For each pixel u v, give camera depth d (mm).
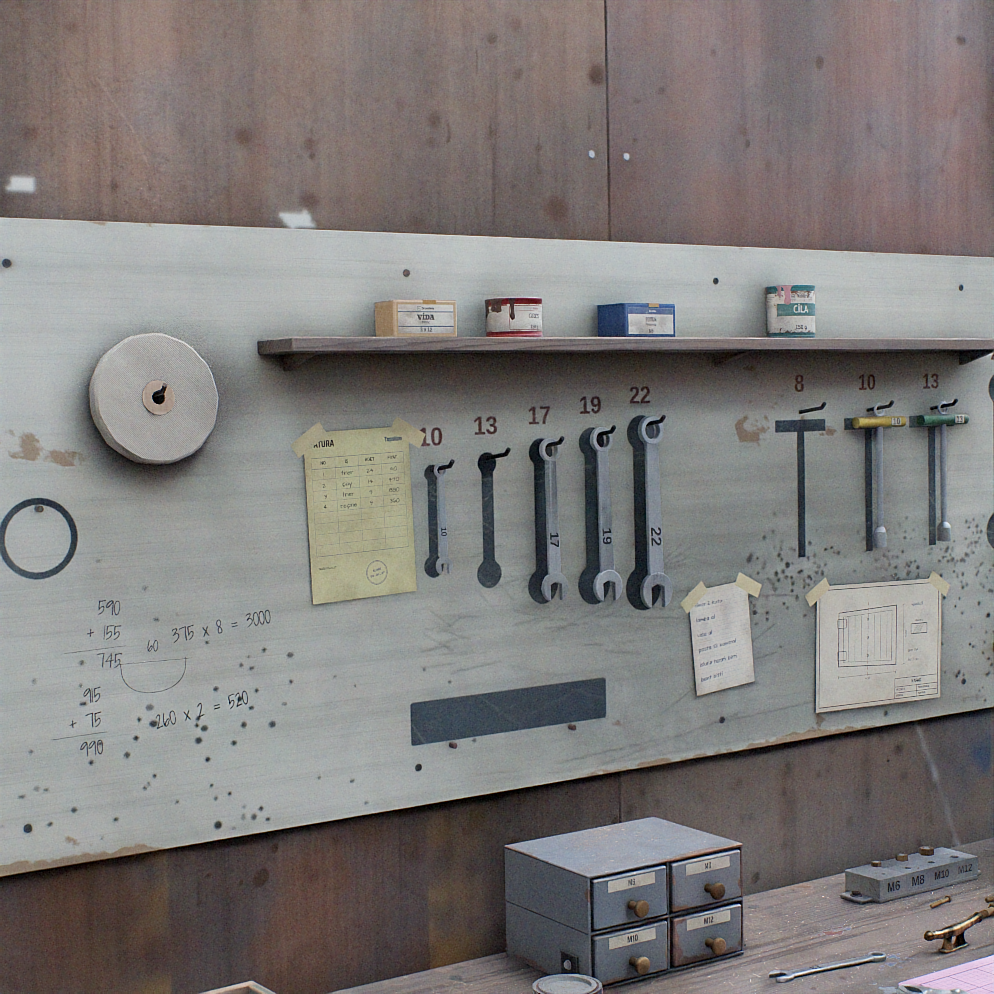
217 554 2052
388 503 2175
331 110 2139
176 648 2027
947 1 2736
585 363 2340
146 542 2002
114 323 1971
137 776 2006
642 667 2413
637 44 2398
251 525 2075
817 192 2595
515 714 2296
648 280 2395
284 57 2101
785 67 2551
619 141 2387
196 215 2045
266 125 2091
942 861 2547
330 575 2133
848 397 2614
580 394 2337
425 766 2222
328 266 2120
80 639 1962
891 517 2674
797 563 2568
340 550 2140
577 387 2334
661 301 2409
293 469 2103
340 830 2183
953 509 2751
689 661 2460
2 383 1902
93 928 2006
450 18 2229
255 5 2077
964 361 2736
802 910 2436
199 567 2039
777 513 2543
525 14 2293
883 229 2674
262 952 2128
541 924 2196
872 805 2706
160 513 2010
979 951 2240
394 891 2230
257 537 2080
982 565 2793
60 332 1936
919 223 2718
